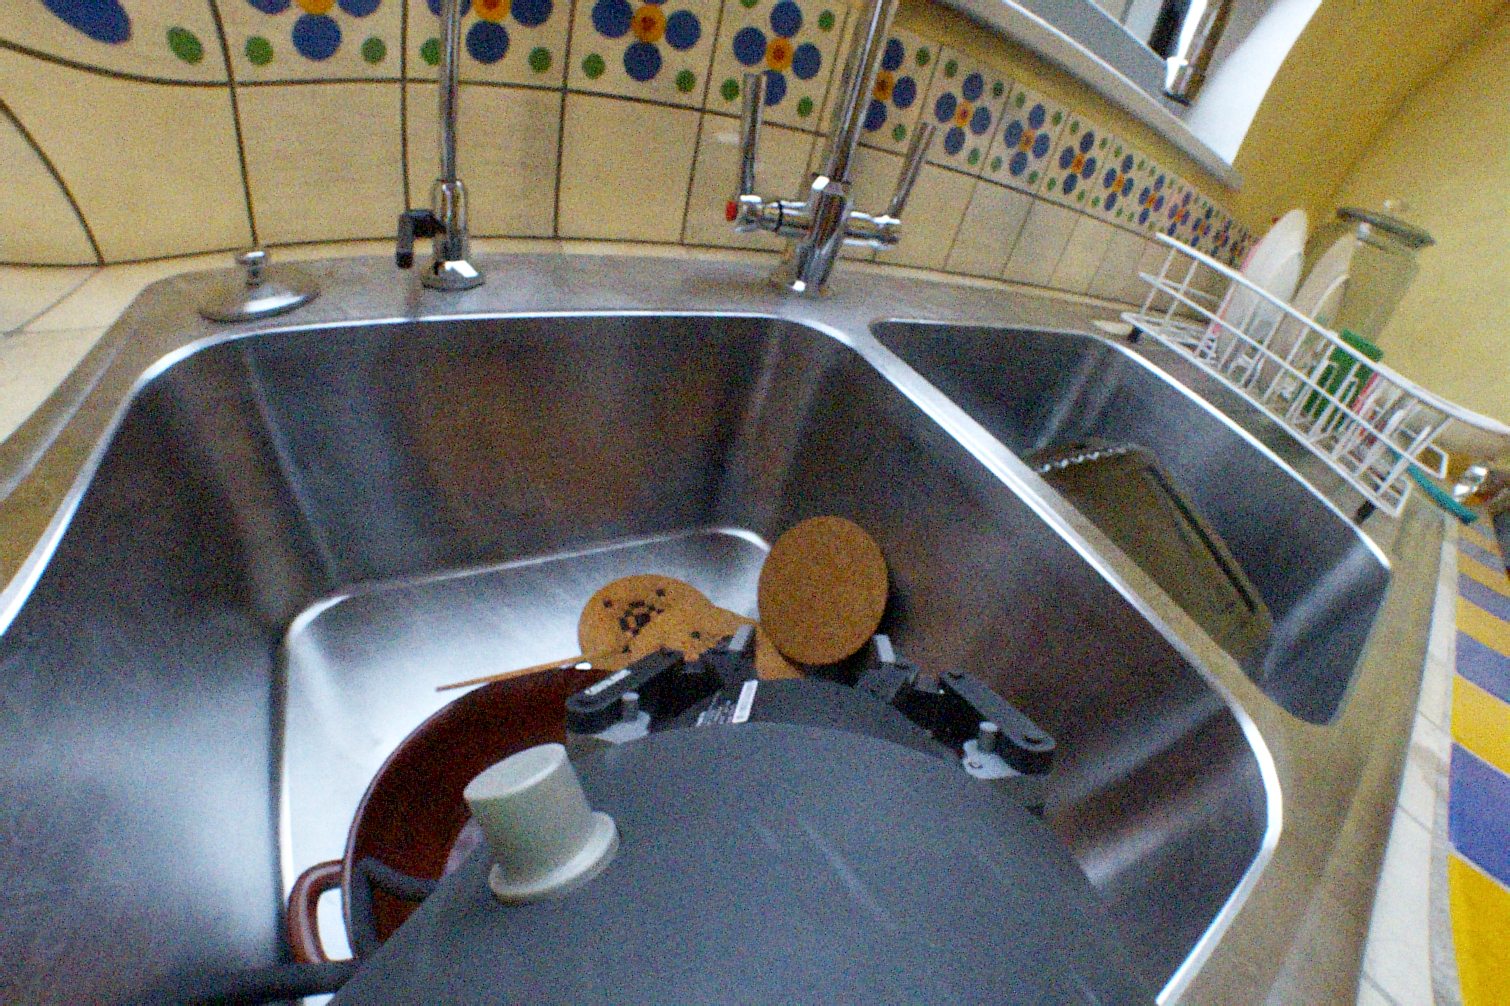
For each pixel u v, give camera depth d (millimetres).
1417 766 178
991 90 461
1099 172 590
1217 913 124
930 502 317
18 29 198
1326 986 105
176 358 206
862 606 351
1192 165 665
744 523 471
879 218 407
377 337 266
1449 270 801
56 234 238
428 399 299
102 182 235
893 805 51
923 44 407
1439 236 804
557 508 387
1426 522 470
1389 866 139
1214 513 490
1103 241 677
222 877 168
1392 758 173
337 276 287
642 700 173
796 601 382
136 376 188
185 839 154
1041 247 635
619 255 389
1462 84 770
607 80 342
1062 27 547
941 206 533
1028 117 497
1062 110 506
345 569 336
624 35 325
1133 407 553
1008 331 492
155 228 263
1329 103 704
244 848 192
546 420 342
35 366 180
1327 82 664
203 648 210
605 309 318
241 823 198
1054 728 258
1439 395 840
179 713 177
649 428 382
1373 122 809
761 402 408
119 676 145
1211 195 731
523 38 301
